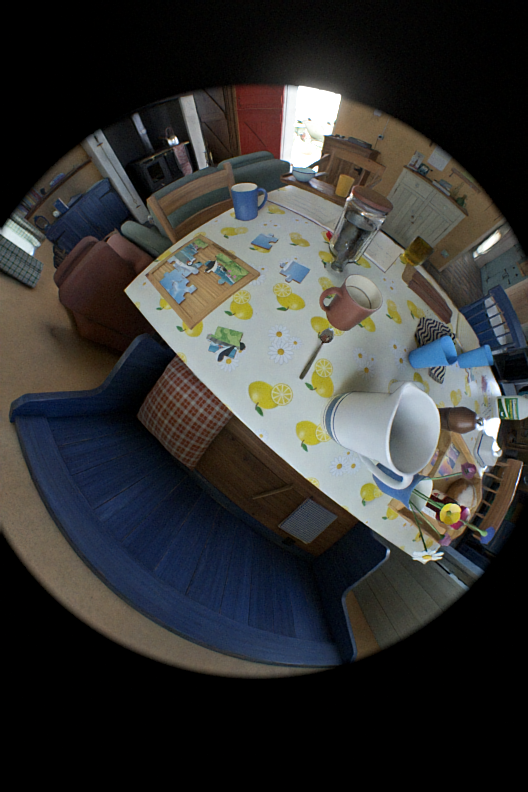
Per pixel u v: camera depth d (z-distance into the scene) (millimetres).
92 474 251
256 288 313
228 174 314
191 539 318
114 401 454
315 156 1693
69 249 887
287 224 342
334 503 528
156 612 93
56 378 325
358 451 165
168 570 196
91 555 110
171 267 327
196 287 314
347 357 289
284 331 299
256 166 455
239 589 239
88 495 204
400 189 672
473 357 220
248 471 560
